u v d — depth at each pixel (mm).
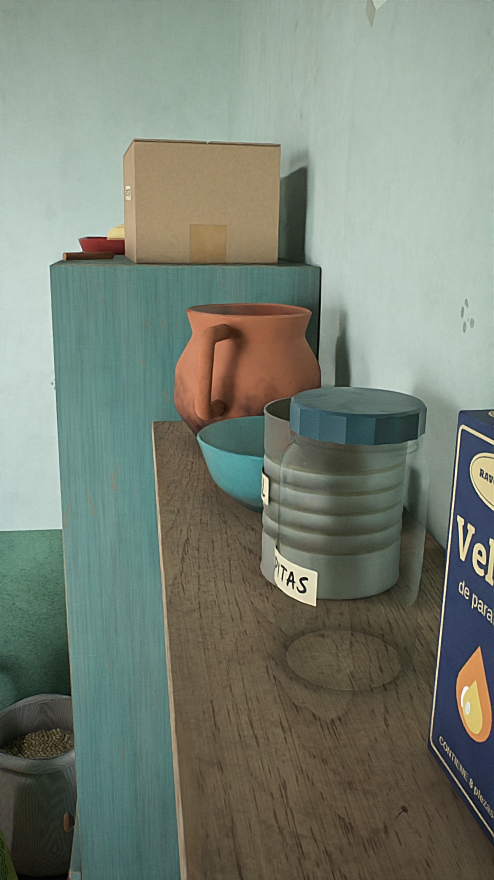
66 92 1959
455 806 333
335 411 381
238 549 599
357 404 397
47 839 2144
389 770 356
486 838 315
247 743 373
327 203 971
